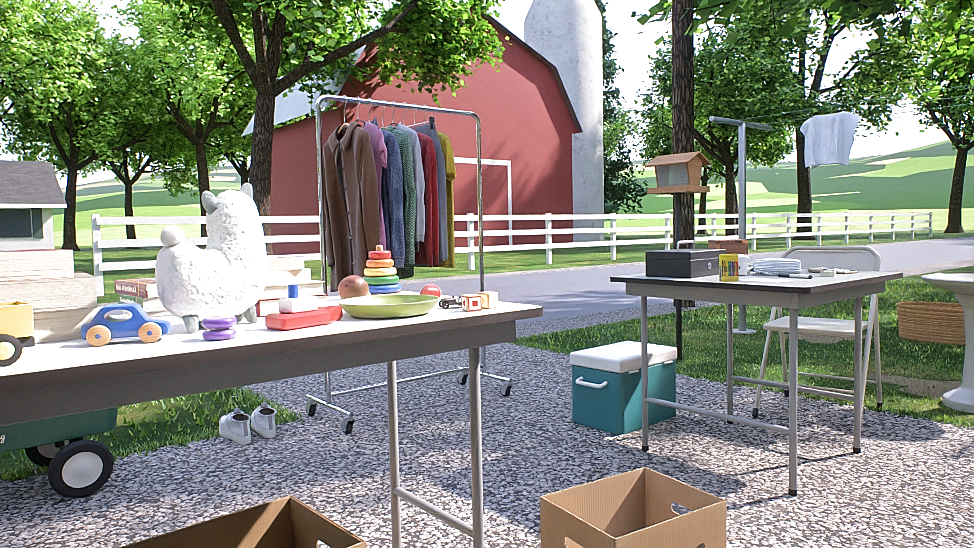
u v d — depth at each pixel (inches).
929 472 94.69
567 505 67.44
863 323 120.74
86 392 37.08
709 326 233.09
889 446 105.90
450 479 95.85
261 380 43.35
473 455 58.38
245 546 60.10
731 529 78.36
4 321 35.67
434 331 49.50
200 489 94.06
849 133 189.86
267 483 95.79
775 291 83.70
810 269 103.64
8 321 35.80
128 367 36.57
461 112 141.11
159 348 40.08
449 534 78.59
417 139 124.50
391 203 121.13
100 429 94.84
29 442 89.05
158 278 45.04
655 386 120.22
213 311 46.91
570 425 120.64
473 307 54.56
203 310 46.16
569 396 140.89
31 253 43.43
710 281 92.07
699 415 125.23
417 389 150.26
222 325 42.38
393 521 69.83
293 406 137.57
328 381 123.54
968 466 96.67
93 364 35.50
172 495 91.94
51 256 44.19
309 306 47.93
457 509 85.55
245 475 99.13
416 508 86.12
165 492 93.23
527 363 176.42
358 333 45.49
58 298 43.34
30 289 42.43
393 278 66.68
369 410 133.55
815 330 115.68
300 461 104.69
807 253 131.37
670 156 175.13
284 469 101.30
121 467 103.67
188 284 44.91
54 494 93.35
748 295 88.73
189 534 56.76
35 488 95.74
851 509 83.10
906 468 96.22
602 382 116.38
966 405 123.67
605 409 116.21
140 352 38.85
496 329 55.98
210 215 48.08
